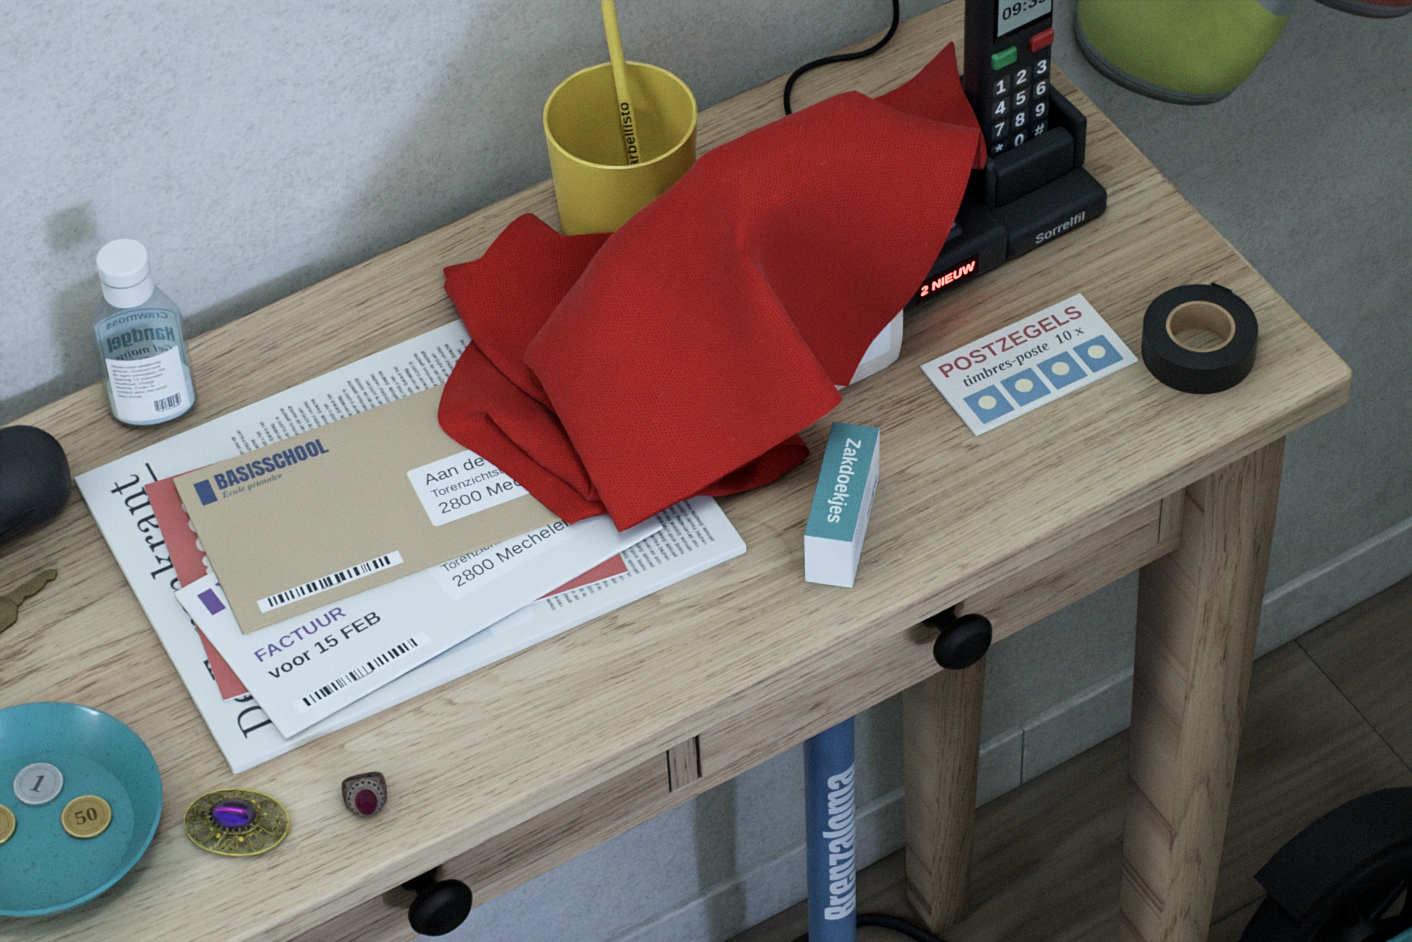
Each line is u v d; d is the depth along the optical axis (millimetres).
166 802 1753
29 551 1858
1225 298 1914
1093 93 2263
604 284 1828
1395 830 2476
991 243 1938
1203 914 2291
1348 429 2695
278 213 1952
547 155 2035
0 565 1853
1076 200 1964
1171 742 2129
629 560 1832
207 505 1858
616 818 1876
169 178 1892
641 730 1771
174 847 1736
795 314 1843
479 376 1900
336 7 1876
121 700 1794
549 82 1997
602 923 2593
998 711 2691
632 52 2017
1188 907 2273
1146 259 1961
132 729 1782
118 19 1801
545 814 1839
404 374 1919
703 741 1871
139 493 1873
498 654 1798
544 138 2025
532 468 1864
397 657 1793
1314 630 2853
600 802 1858
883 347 1903
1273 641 2831
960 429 1888
